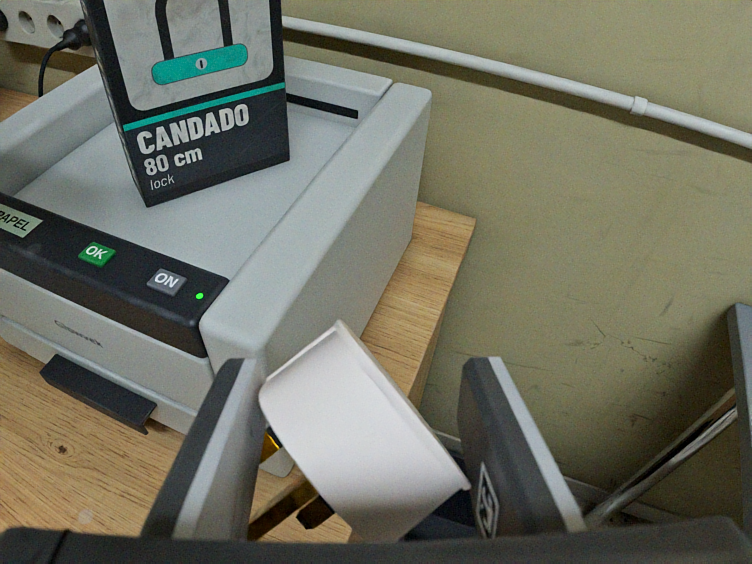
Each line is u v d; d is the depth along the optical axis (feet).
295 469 1.484
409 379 1.727
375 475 0.324
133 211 1.371
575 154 1.976
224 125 1.355
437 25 1.831
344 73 1.696
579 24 1.641
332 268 1.210
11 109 2.795
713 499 3.231
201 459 0.270
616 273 2.289
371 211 1.387
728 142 1.698
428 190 2.378
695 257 2.068
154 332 1.051
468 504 3.381
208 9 1.123
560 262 2.372
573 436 3.308
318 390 0.336
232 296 0.999
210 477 0.257
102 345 1.241
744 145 1.627
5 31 2.462
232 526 0.291
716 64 1.545
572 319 2.591
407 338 1.846
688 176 1.847
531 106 1.912
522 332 2.800
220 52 1.212
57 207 1.364
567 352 2.773
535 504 0.241
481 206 2.326
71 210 1.359
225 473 0.281
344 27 1.928
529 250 2.394
